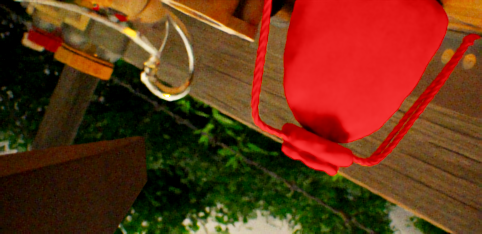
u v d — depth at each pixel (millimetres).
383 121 295
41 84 6693
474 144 414
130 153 112
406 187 446
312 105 272
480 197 398
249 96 634
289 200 37922
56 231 96
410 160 451
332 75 269
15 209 86
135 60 878
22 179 86
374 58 273
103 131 7877
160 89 657
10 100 7002
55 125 1779
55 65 6627
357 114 279
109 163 105
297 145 274
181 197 13850
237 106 645
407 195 443
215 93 686
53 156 96
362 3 264
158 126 7958
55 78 7430
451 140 429
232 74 671
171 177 14227
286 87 272
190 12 305
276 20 392
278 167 11326
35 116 6933
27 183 87
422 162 442
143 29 603
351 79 271
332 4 262
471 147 415
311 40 264
